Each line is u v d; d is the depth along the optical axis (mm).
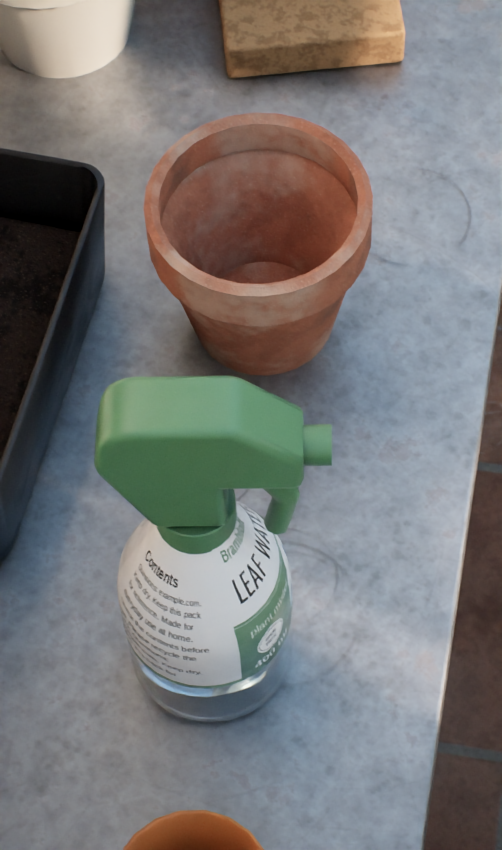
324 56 1079
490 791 1747
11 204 1000
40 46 1063
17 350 951
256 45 1068
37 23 1041
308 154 957
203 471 738
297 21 1076
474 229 1029
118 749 882
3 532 908
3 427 928
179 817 808
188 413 720
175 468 736
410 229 1030
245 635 820
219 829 812
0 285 972
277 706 890
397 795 866
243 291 895
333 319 968
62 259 979
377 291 1010
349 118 1071
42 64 1081
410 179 1048
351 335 996
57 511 948
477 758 1764
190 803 867
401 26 1072
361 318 1001
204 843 825
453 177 1047
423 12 1110
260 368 976
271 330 931
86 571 930
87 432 971
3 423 929
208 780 872
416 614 912
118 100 1084
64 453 965
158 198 926
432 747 877
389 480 950
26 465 919
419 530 935
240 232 996
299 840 856
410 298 1007
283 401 741
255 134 955
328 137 940
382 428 966
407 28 1104
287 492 771
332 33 1070
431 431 964
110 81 1091
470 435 962
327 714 887
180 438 718
